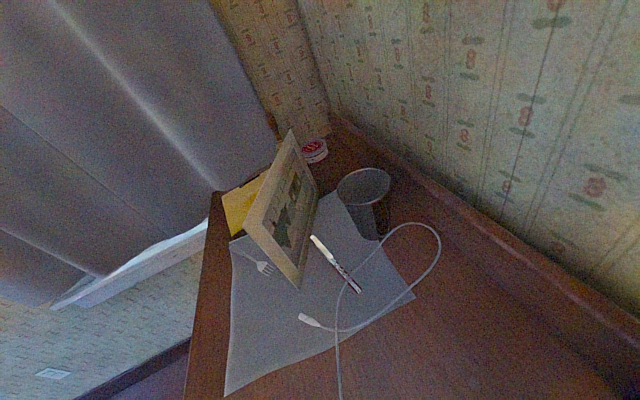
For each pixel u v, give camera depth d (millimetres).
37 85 489
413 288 325
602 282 213
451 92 273
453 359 256
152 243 817
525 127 211
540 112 194
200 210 808
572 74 163
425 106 330
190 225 800
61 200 639
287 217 381
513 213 272
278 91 736
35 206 614
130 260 797
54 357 1040
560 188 208
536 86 188
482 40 211
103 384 1246
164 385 1269
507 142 236
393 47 334
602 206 184
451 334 273
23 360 992
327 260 399
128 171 639
